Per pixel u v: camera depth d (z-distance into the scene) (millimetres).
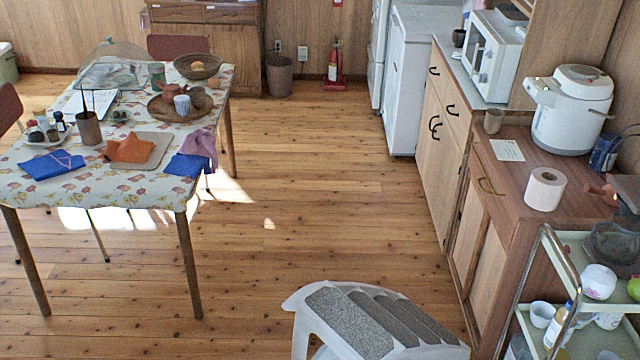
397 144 3245
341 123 3723
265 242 2646
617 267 1434
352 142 3504
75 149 2030
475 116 2089
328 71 4293
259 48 3767
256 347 2116
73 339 2125
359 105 3969
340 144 3478
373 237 2700
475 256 2068
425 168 2929
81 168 1922
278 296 2347
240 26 3674
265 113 3820
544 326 1681
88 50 4189
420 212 2886
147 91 2480
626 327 1710
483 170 1819
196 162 1942
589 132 1828
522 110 2070
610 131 1899
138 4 3977
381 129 3664
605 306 1330
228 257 2548
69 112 2233
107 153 1945
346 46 4169
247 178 3117
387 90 3491
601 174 1801
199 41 2873
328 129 3644
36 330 2157
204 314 2250
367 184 3098
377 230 2748
